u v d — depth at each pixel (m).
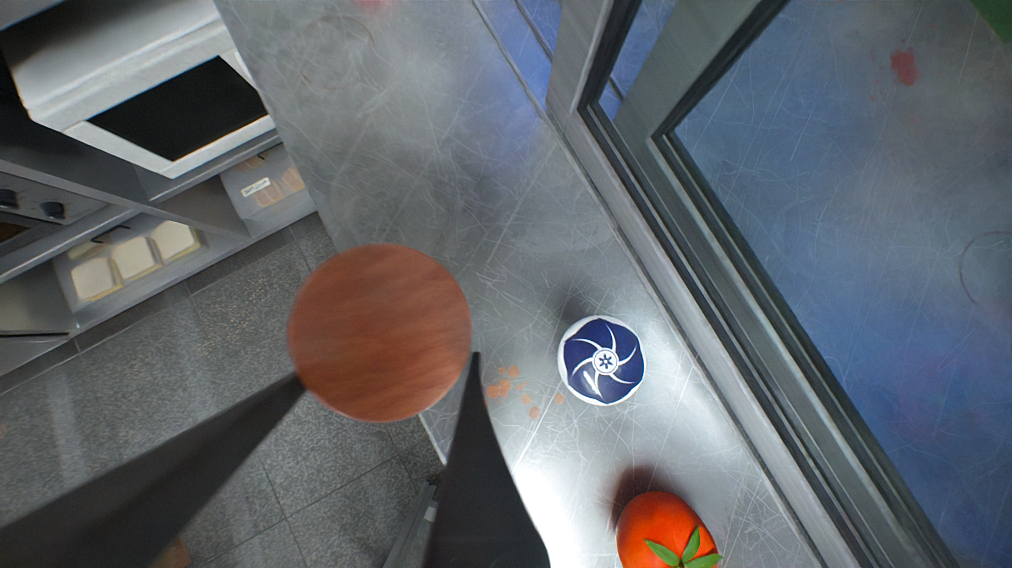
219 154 0.802
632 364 0.206
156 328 1.237
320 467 1.173
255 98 0.740
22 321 0.989
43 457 1.187
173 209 0.877
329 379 0.147
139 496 0.086
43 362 1.227
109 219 0.810
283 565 1.137
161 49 0.574
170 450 0.102
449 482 0.088
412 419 1.189
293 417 1.194
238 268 1.261
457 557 0.068
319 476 1.169
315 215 1.282
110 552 0.079
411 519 0.931
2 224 0.769
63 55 0.573
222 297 1.248
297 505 1.159
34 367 1.225
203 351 1.225
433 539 0.073
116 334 1.238
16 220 0.712
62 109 0.569
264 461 1.177
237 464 0.116
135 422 1.198
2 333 0.950
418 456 1.173
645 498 0.226
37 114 0.563
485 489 0.085
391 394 0.149
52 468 1.182
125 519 0.082
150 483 0.090
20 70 0.570
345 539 1.144
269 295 1.247
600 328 0.209
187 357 1.223
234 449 0.115
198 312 1.243
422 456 1.173
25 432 1.198
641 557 0.205
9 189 0.653
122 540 0.082
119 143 0.665
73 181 0.668
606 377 0.204
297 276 1.255
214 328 1.235
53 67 0.570
